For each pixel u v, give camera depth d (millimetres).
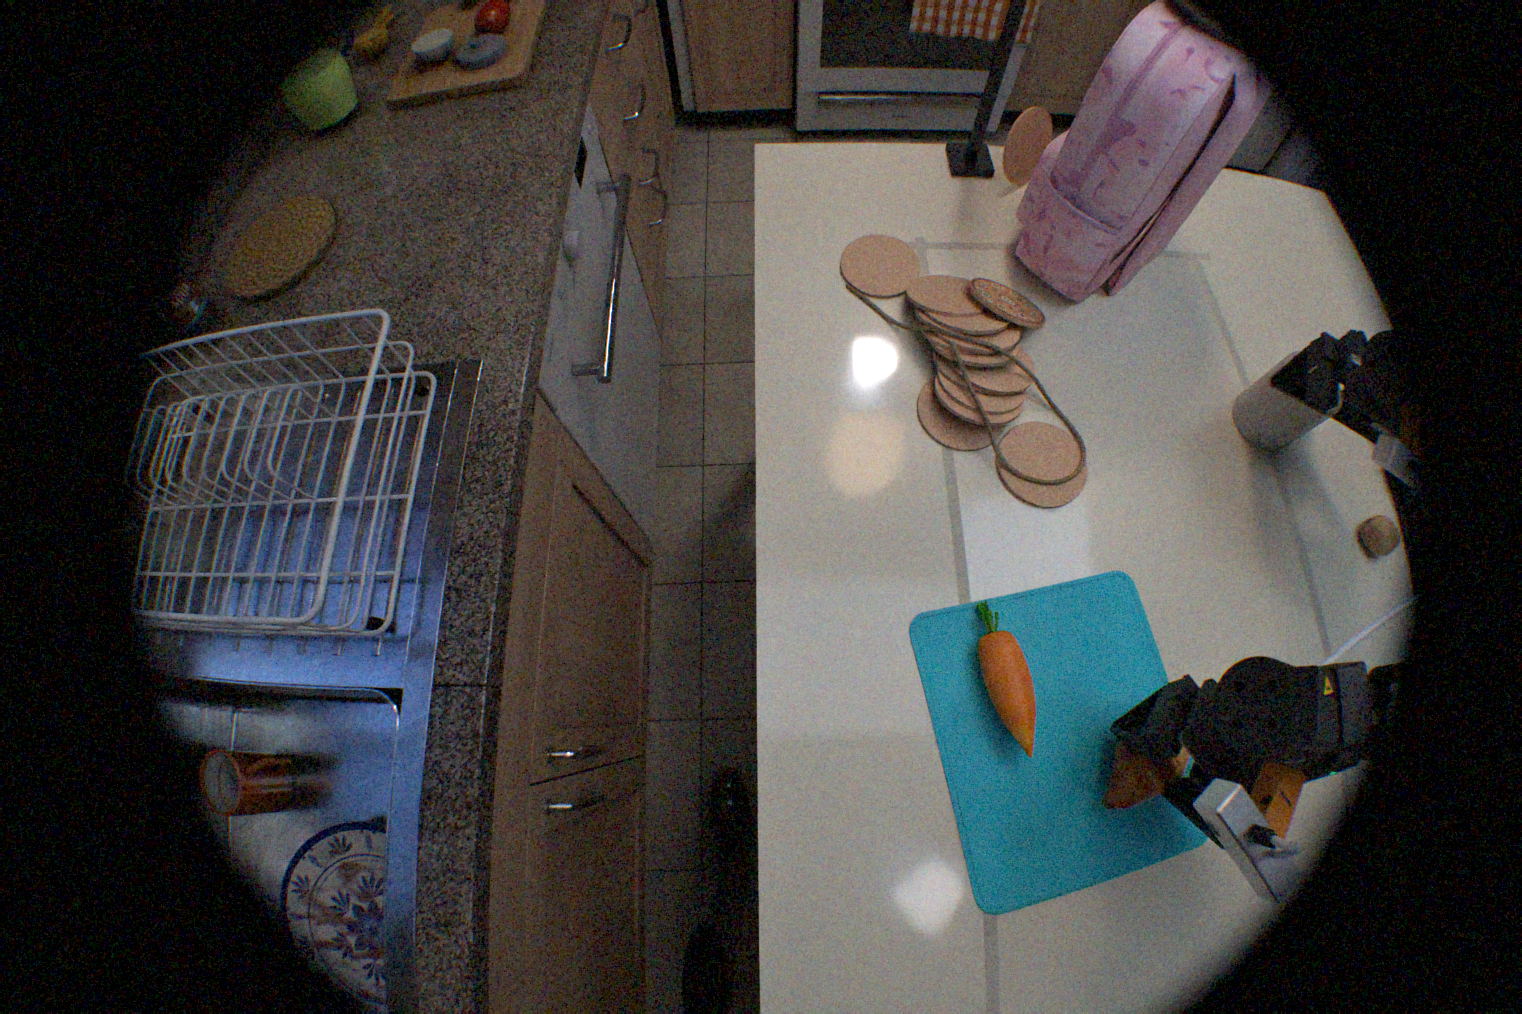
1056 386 638
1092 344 658
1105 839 474
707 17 1634
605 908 887
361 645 519
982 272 697
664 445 1593
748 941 1171
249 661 512
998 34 1562
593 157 950
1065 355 653
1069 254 597
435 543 554
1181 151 459
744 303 1761
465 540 557
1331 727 266
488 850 482
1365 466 600
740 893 1030
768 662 537
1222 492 590
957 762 501
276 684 505
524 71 808
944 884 468
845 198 743
